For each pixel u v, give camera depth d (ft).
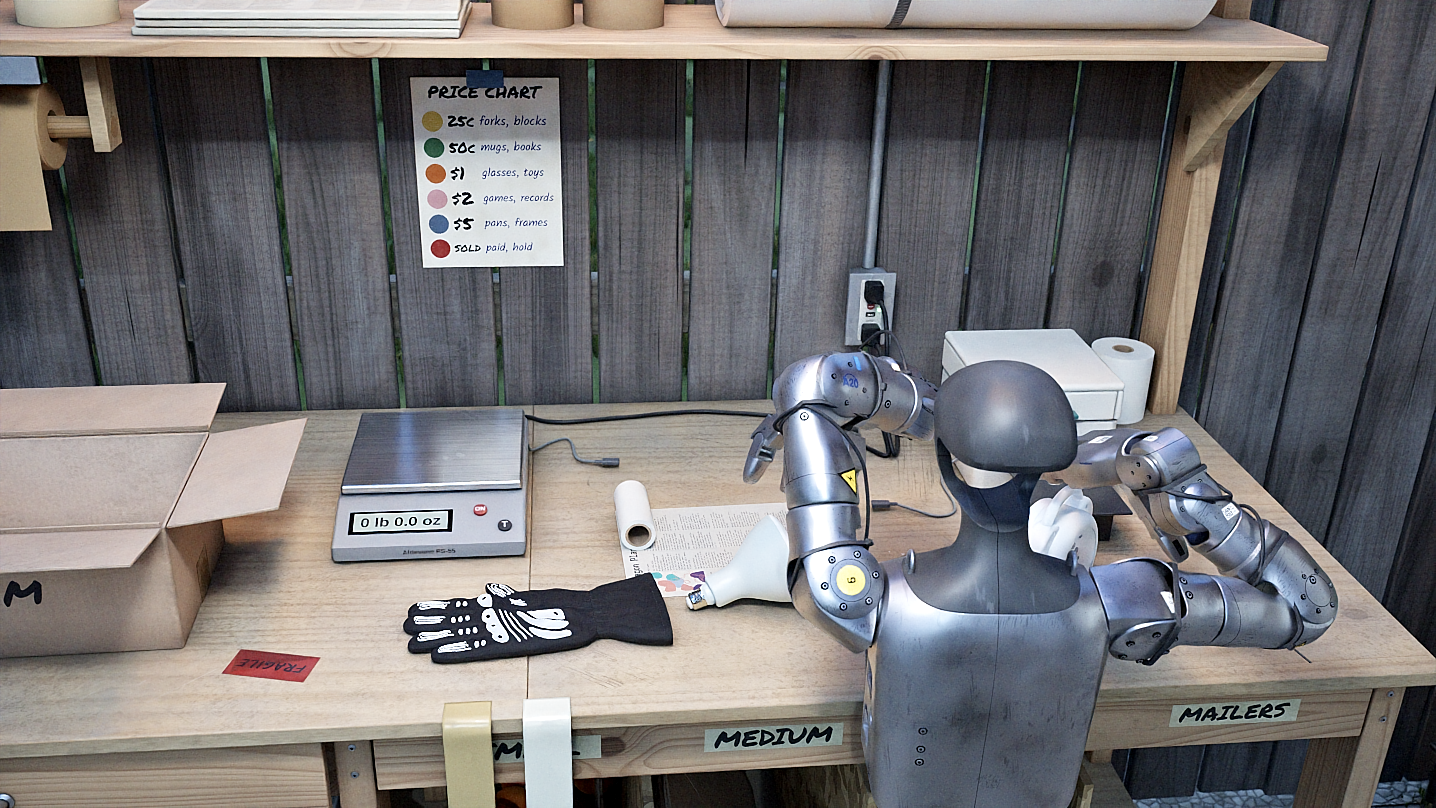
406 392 6.631
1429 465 7.499
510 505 5.481
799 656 4.828
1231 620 4.023
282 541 5.462
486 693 4.588
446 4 5.148
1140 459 4.223
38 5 5.008
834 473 3.971
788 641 4.911
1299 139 6.598
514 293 6.478
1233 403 7.187
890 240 6.577
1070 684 3.870
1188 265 6.467
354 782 4.630
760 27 5.447
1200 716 4.928
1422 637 8.020
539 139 6.166
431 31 5.020
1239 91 5.711
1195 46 5.313
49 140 5.229
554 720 4.475
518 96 6.073
